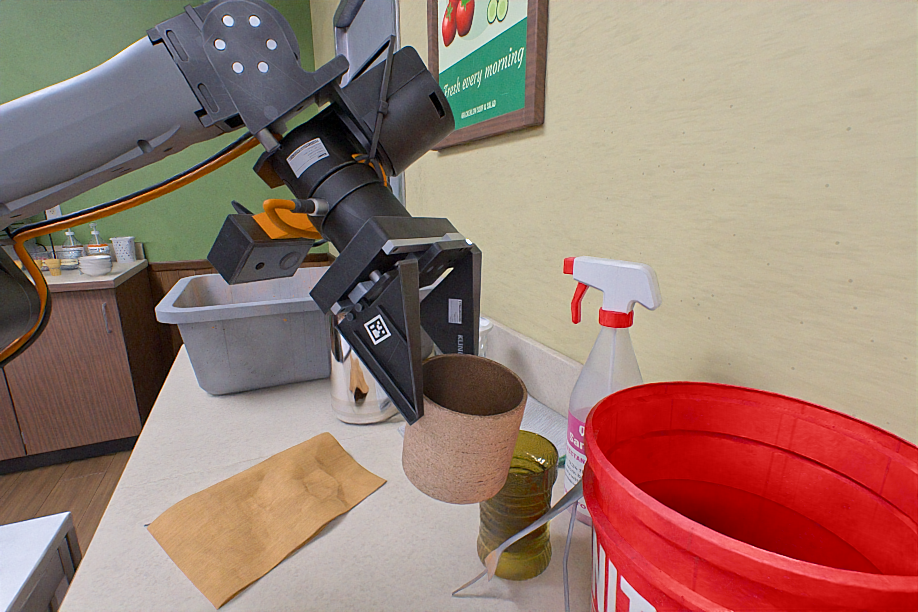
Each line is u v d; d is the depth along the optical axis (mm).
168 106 263
